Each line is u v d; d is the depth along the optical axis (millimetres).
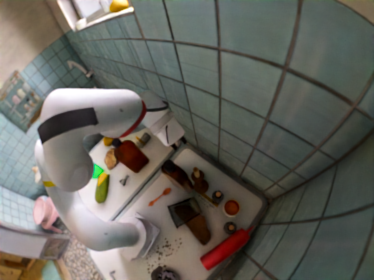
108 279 385
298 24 103
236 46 181
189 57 263
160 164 620
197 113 410
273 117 228
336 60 94
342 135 140
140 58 389
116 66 575
